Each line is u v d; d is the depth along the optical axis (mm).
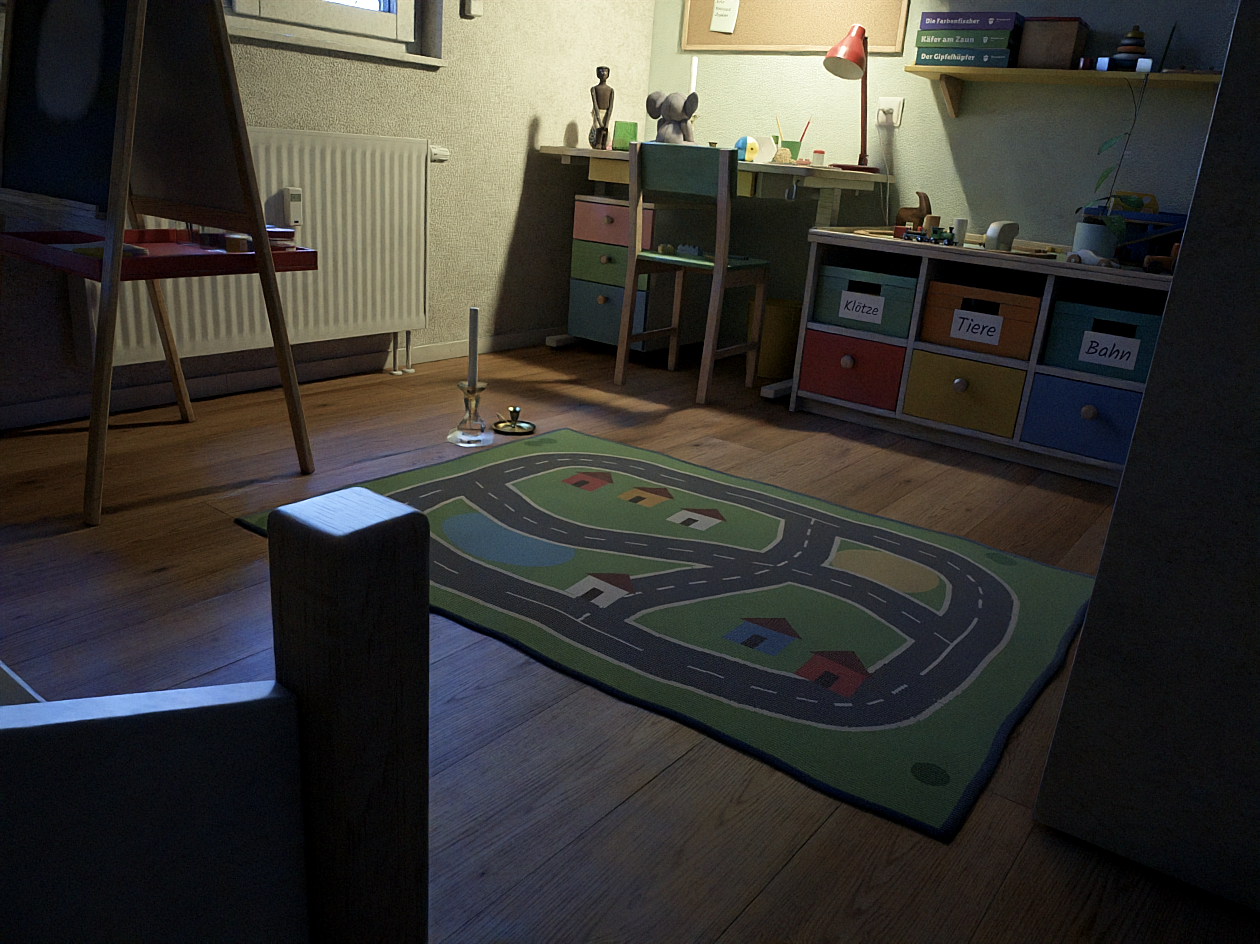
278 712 345
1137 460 932
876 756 1180
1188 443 902
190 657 1279
